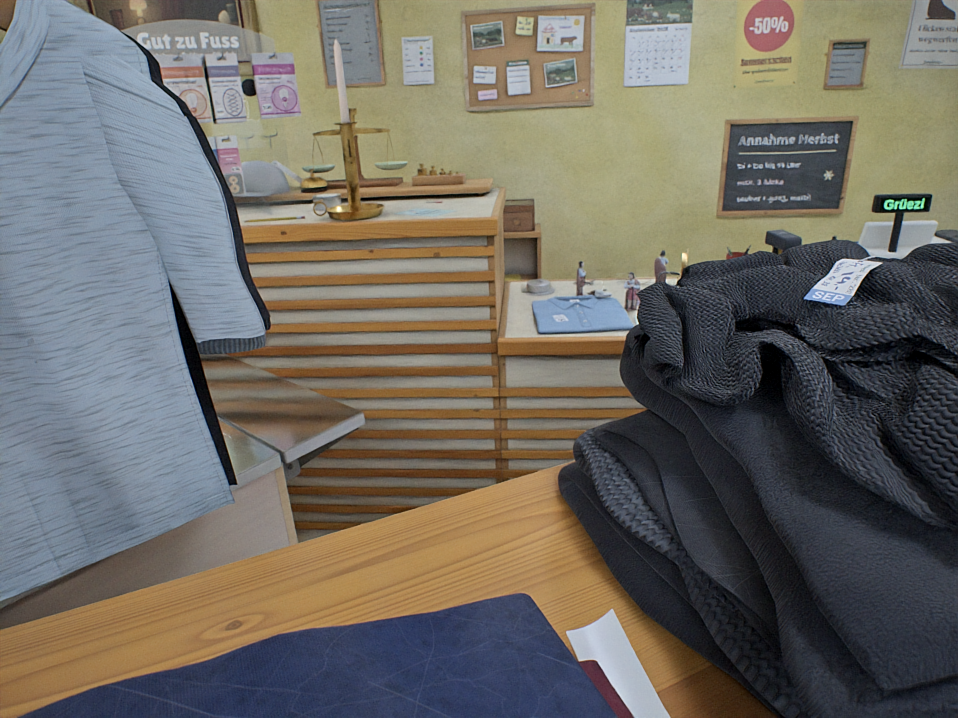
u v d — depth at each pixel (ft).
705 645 1.159
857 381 1.053
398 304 5.570
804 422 0.999
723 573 1.063
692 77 9.440
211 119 5.516
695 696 1.103
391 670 0.737
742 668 1.005
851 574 0.830
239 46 5.635
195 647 1.260
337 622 1.309
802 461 1.028
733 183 9.968
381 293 5.585
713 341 1.286
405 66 9.702
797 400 1.044
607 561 1.405
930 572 0.793
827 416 0.973
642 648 1.209
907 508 0.840
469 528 1.583
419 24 9.475
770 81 9.359
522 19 9.292
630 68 9.443
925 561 0.814
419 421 6.062
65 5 1.278
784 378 1.134
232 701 0.678
